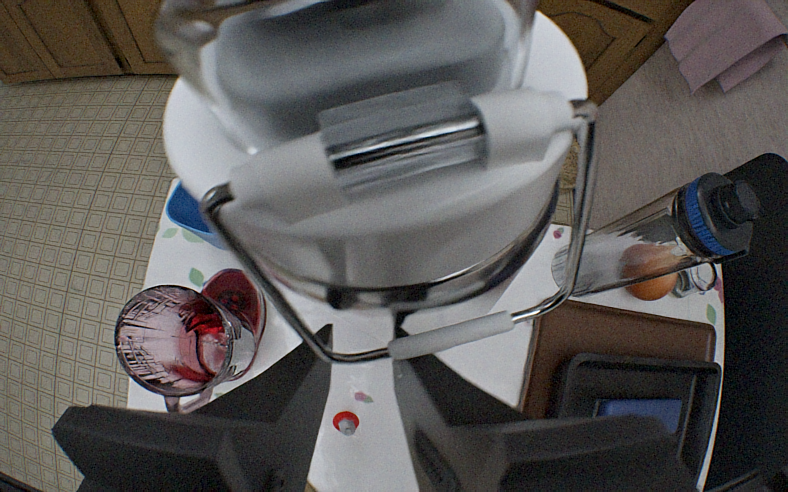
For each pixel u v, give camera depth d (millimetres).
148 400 346
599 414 379
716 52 583
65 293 1009
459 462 61
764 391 422
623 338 431
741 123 617
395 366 108
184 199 338
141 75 1285
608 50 922
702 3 586
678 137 834
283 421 70
